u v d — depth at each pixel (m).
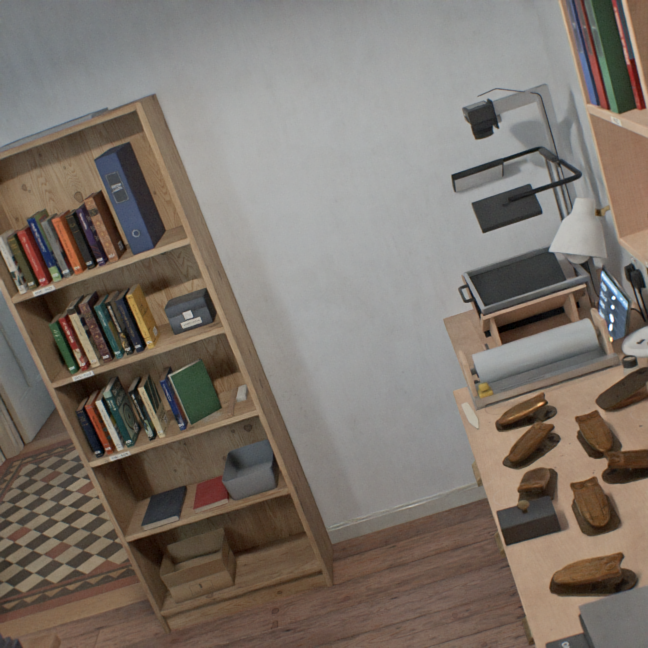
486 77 3.179
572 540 1.751
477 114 2.833
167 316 3.224
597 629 1.446
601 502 1.778
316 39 3.135
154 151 2.956
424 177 3.291
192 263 3.359
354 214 3.333
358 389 3.555
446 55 3.155
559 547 1.745
